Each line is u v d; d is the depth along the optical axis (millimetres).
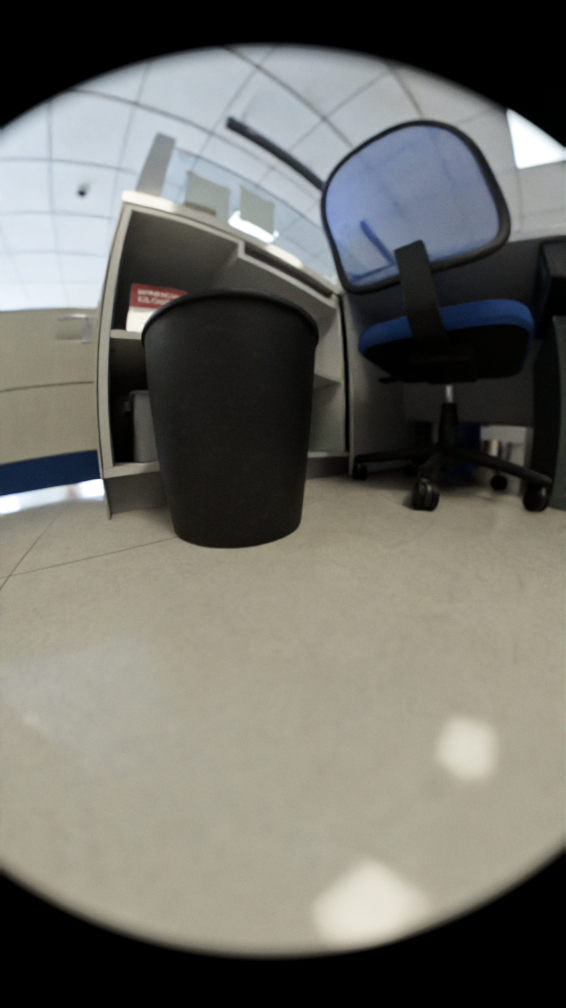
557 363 250
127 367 458
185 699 84
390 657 104
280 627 139
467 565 184
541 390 403
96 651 103
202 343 183
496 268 269
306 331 222
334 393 761
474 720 53
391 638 118
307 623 142
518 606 111
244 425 216
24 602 127
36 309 420
